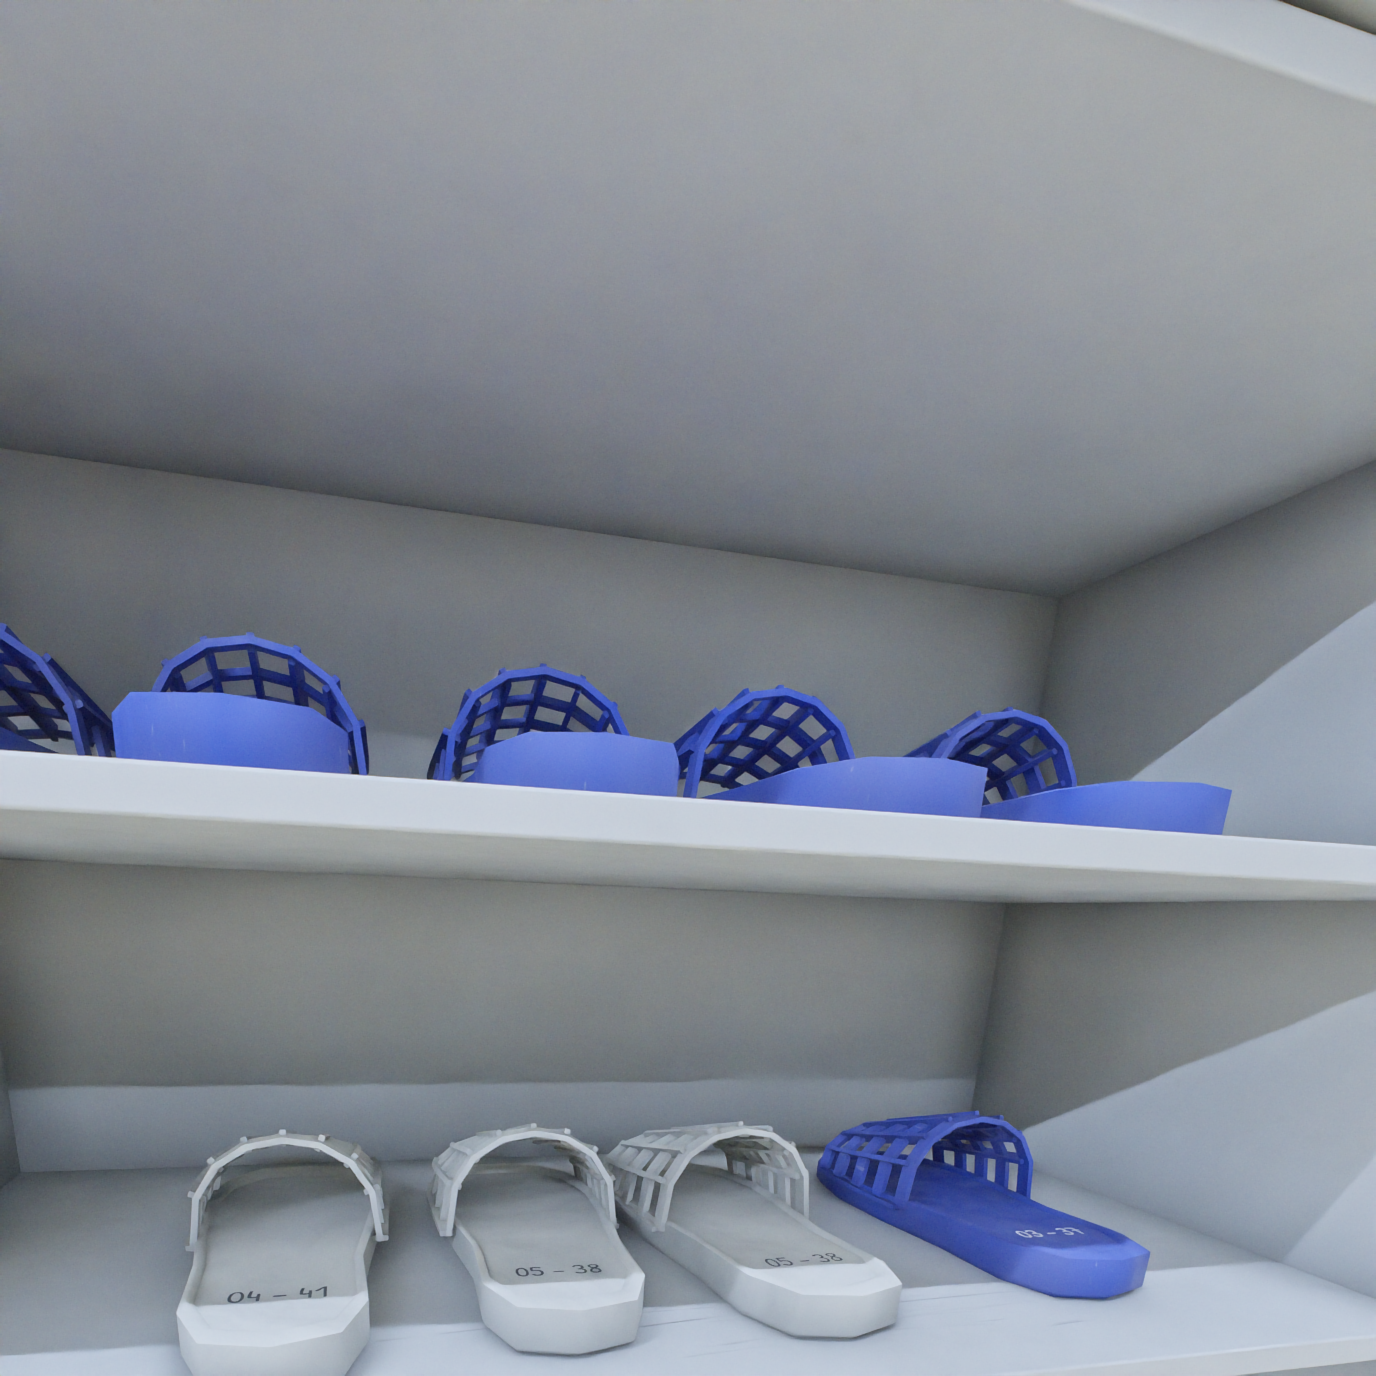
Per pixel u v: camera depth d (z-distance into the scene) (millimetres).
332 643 535
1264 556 491
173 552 504
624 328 358
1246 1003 511
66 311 360
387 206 300
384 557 528
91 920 548
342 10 235
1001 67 245
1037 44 238
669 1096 675
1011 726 652
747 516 520
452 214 303
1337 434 415
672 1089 673
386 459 469
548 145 274
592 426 431
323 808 240
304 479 494
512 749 299
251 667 371
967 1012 715
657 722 593
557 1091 652
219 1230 444
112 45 247
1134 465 449
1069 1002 637
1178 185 281
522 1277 390
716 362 378
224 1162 413
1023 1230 475
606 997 640
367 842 292
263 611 522
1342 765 457
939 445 437
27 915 539
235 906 565
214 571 511
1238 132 262
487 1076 636
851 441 436
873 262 318
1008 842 291
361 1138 628
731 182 286
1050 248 309
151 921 556
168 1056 582
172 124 272
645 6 232
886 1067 712
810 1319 378
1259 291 326
